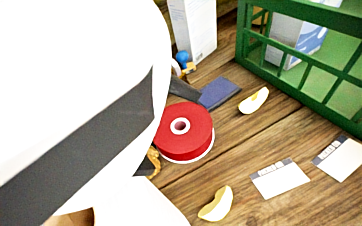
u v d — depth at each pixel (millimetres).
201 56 495
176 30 456
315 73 360
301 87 327
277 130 334
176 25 442
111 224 114
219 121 386
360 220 233
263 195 286
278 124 339
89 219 175
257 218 275
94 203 53
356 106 302
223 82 422
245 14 349
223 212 283
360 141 279
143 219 109
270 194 283
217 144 361
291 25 321
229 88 407
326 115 309
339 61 355
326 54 373
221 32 542
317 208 255
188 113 376
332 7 224
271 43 331
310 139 306
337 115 291
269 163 309
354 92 314
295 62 377
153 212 114
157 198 140
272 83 384
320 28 334
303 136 312
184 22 412
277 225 262
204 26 439
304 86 354
